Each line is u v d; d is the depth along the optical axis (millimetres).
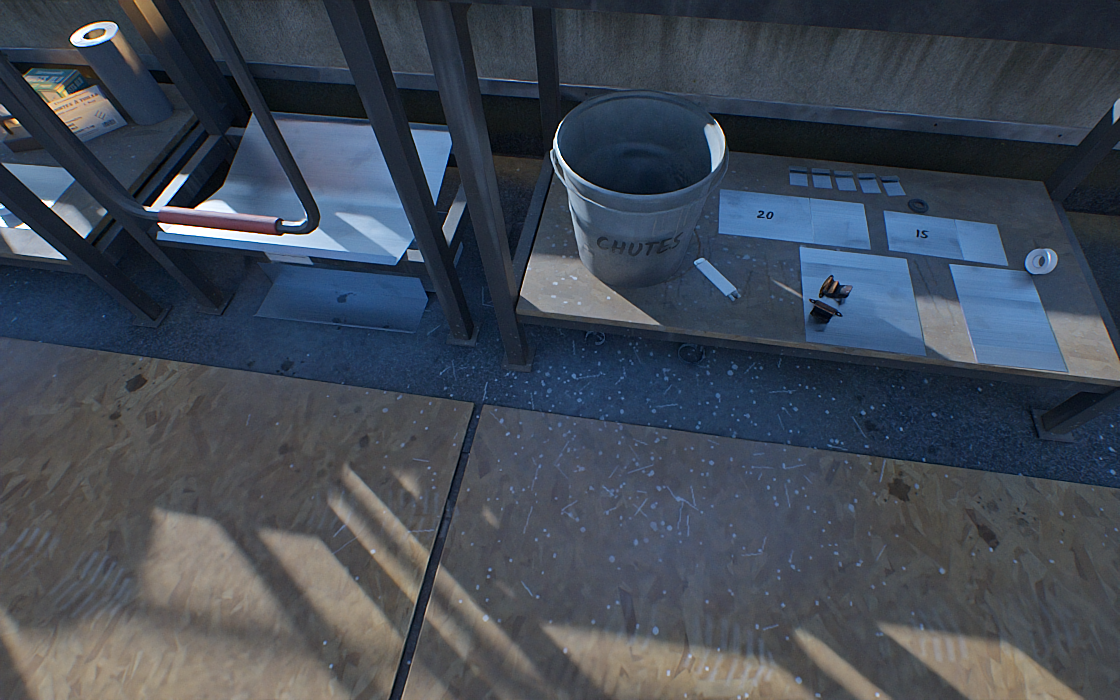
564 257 1101
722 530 1017
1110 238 1408
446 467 1089
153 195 1256
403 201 904
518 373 1213
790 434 1128
